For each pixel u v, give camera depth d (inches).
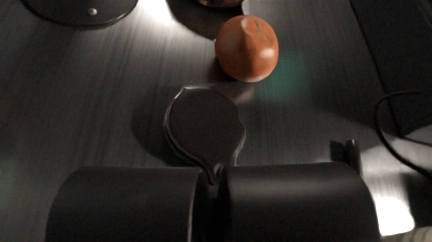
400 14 13.54
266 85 10.33
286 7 13.77
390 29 14.13
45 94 6.84
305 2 14.96
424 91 11.56
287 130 9.68
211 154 7.37
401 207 10.32
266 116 9.59
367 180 10.19
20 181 5.66
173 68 8.96
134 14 9.41
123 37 8.74
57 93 6.99
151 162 7.20
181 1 10.72
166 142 7.64
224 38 8.52
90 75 7.64
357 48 14.96
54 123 6.61
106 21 8.60
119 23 8.95
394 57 13.61
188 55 9.49
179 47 9.50
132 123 7.49
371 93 13.29
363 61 14.52
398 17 13.66
